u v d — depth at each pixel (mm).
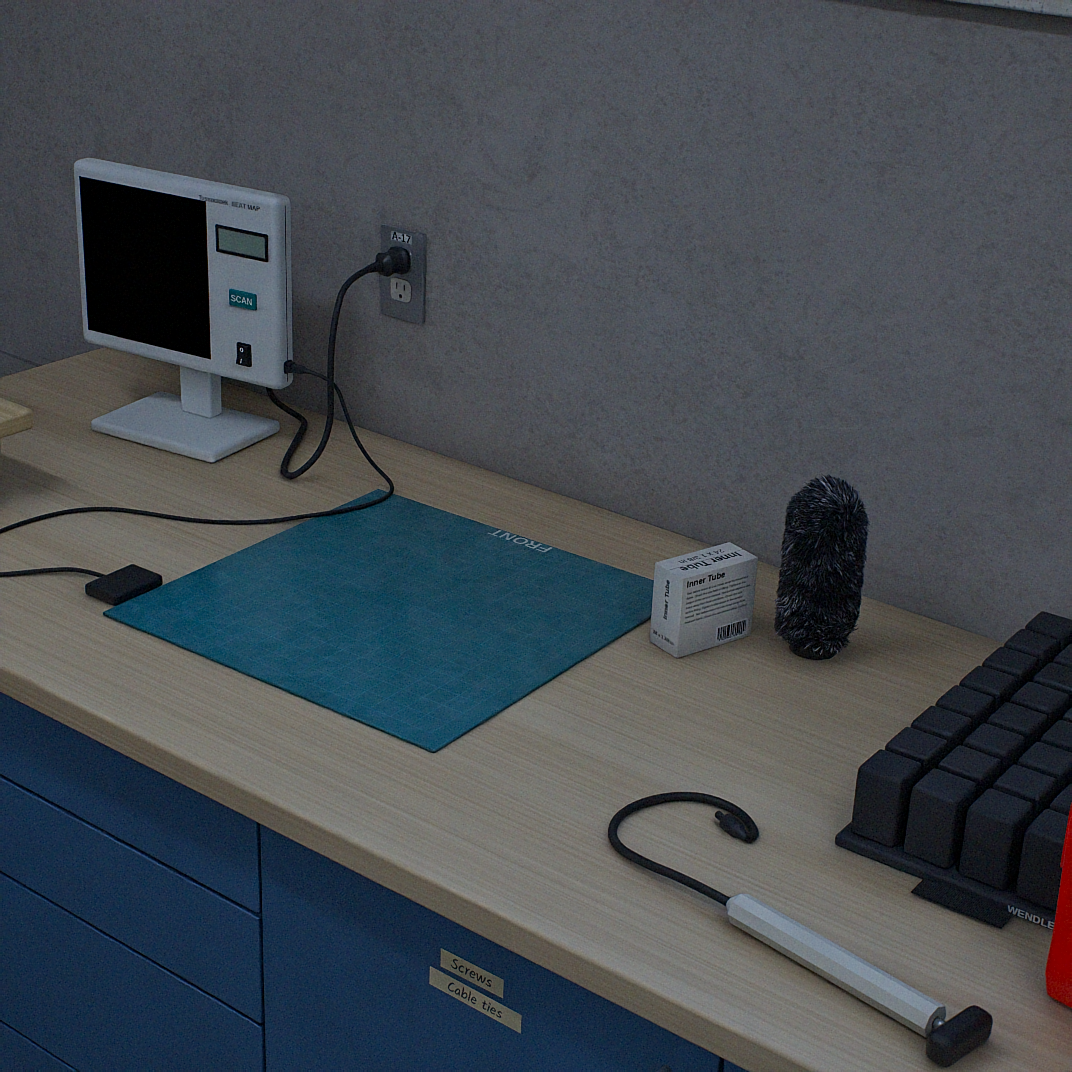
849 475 2097
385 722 1827
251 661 1928
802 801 1733
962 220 1925
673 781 1756
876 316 2018
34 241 2855
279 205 2297
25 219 2853
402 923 1681
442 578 2119
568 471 2345
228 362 2410
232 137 2532
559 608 2062
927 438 2024
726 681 1935
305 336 2559
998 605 2031
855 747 1824
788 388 2112
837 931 1555
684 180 2115
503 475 2407
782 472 2151
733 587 1986
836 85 1967
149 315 2449
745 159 2059
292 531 2219
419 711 1849
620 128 2147
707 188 2100
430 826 1674
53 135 2756
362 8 2327
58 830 1980
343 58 2370
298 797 1709
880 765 1640
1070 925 1439
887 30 1914
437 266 2377
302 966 1790
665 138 2114
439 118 2304
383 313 2450
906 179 1950
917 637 2039
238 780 1731
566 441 2332
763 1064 1430
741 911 1540
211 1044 1923
